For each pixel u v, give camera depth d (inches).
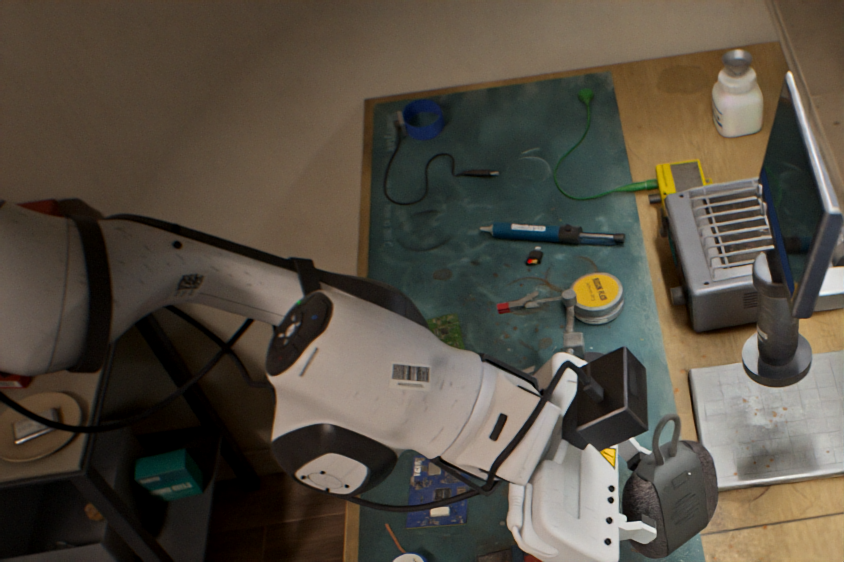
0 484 55.51
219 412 76.64
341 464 30.77
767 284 35.16
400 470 42.24
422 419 29.68
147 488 70.61
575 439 32.19
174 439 75.34
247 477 79.96
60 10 52.13
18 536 69.62
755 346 39.34
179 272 30.26
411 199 52.04
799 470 40.44
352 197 63.34
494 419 30.10
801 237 31.66
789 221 32.87
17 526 69.71
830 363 43.45
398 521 40.81
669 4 56.30
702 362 44.66
